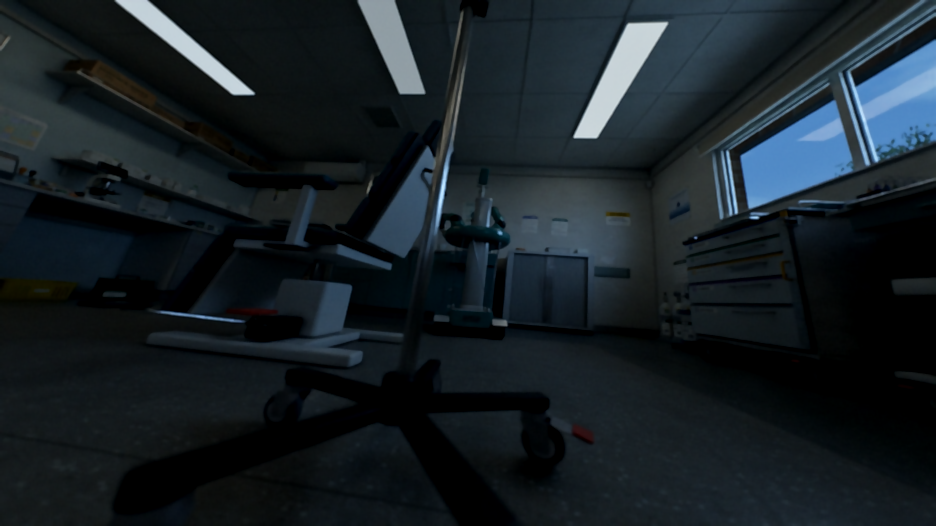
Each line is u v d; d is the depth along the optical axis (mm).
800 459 462
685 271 2446
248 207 3329
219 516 257
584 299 2492
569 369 997
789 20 1542
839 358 994
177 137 2679
